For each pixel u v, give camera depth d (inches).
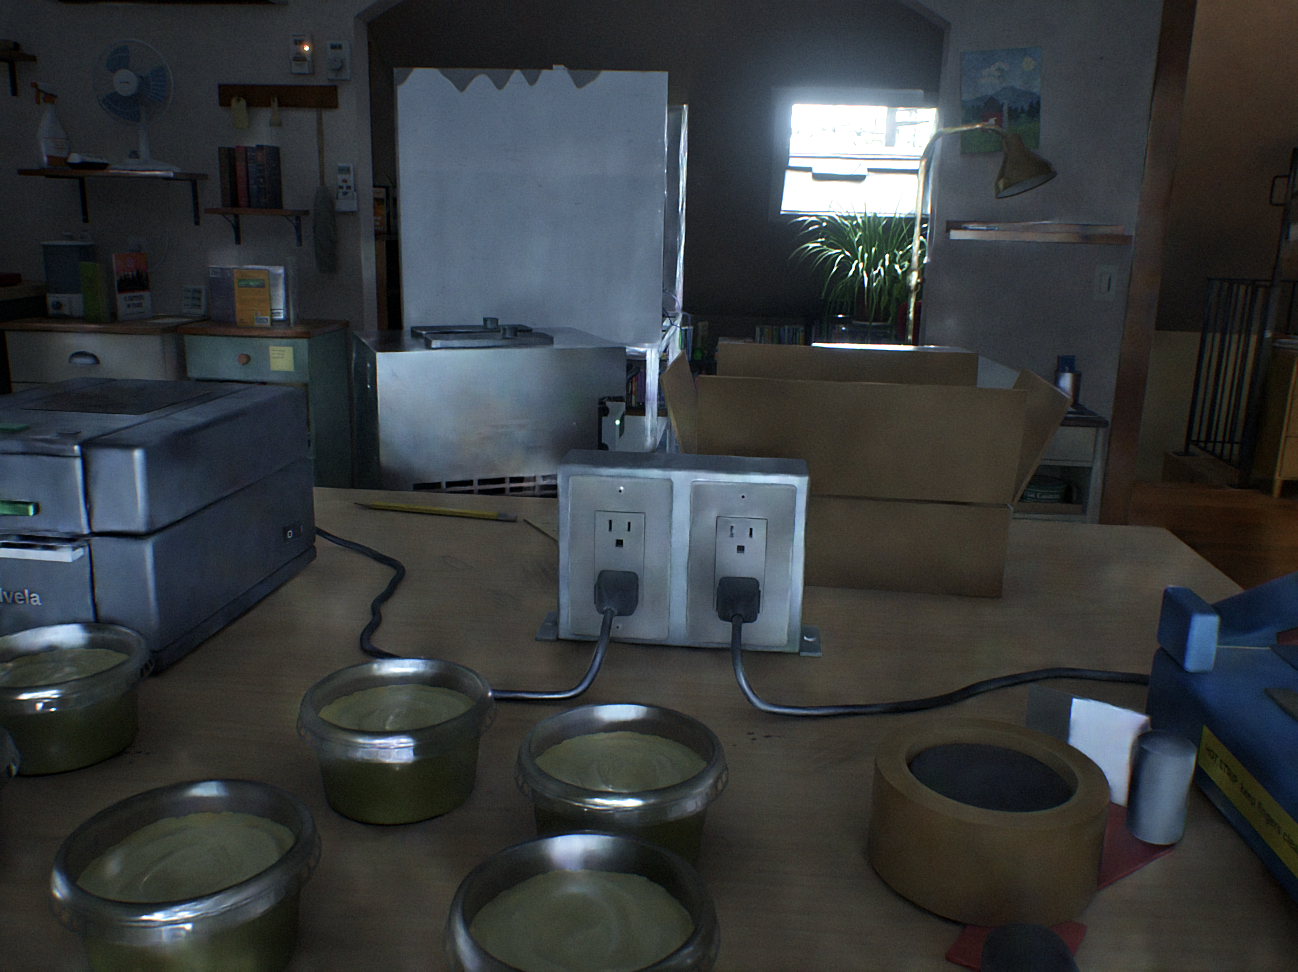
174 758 23.59
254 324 136.98
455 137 149.16
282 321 143.40
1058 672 28.82
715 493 28.89
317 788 22.56
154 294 149.52
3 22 142.33
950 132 126.30
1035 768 20.15
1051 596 35.11
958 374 41.28
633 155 147.92
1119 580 36.82
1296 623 21.33
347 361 149.40
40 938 17.74
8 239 149.47
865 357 41.67
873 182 232.33
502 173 149.81
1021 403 32.56
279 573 33.59
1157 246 135.70
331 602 32.99
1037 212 136.71
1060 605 34.31
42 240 149.07
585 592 29.90
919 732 21.24
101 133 144.76
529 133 148.21
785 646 29.97
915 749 20.99
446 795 21.57
